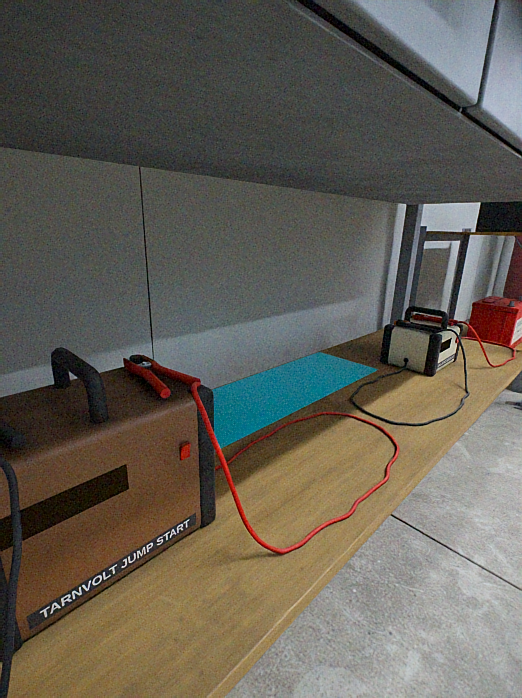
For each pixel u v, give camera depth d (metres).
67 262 0.672
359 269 1.400
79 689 0.321
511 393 1.420
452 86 0.267
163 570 0.434
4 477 0.303
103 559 0.392
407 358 1.073
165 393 0.416
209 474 0.474
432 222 1.773
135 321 0.795
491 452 1.033
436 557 0.694
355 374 1.039
